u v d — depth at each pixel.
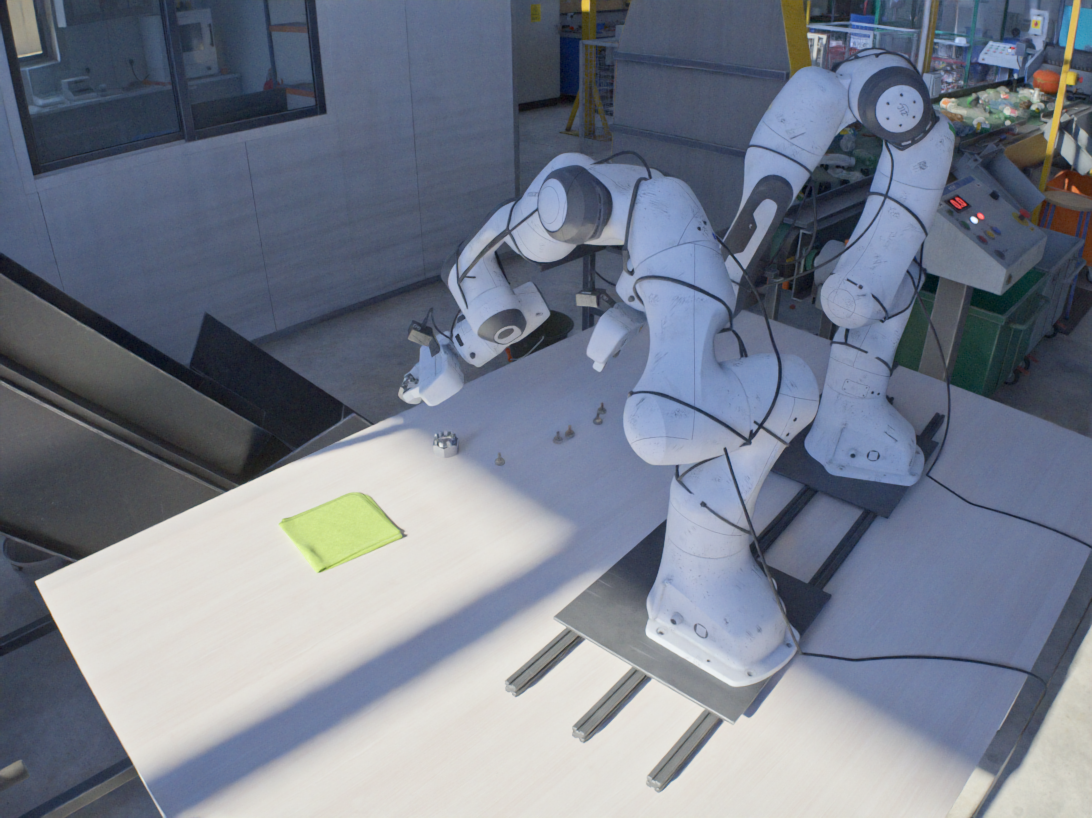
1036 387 3.449
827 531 1.306
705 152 2.809
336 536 1.317
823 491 1.362
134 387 1.546
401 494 1.422
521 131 8.256
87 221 3.147
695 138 2.819
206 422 1.692
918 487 1.401
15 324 1.335
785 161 1.148
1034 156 4.646
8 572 2.492
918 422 1.592
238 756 0.947
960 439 1.533
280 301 3.956
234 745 0.962
